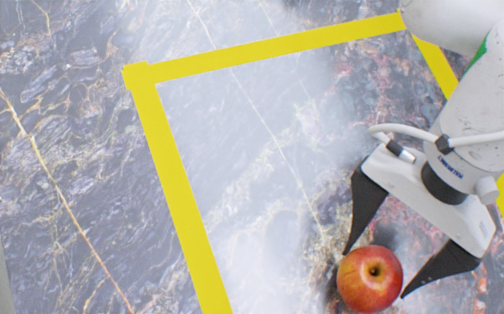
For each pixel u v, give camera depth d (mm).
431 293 664
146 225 729
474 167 489
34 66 846
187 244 714
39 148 785
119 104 810
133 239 721
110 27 872
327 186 739
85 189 755
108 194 750
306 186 741
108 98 815
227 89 813
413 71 813
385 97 795
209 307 677
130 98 814
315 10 870
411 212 715
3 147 788
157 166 765
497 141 466
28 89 829
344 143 766
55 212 742
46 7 896
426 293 665
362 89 803
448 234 548
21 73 842
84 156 776
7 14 894
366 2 874
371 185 589
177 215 732
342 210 723
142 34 863
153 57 843
